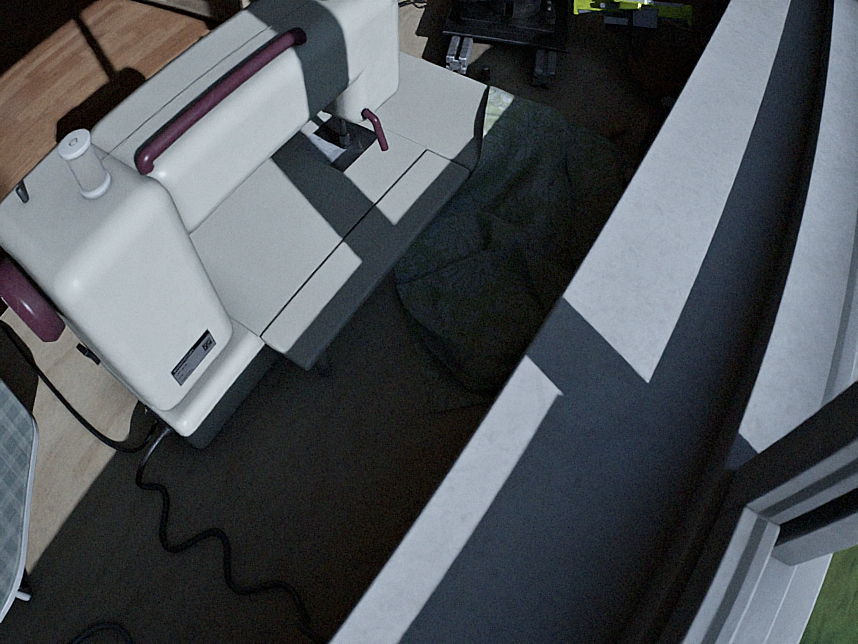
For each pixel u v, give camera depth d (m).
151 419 0.587
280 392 0.608
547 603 0.333
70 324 0.420
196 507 0.546
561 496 0.365
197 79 0.411
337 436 0.588
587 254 0.453
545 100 0.828
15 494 0.454
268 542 0.535
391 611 0.330
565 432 0.386
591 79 0.859
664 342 0.418
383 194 0.634
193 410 0.516
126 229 0.354
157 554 0.521
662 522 0.357
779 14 0.675
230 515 0.545
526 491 0.367
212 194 0.428
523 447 0.380
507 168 0.723
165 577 0.510
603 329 0.422
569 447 0.381
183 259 0.418
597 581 0.339
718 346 0.418
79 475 0.552
